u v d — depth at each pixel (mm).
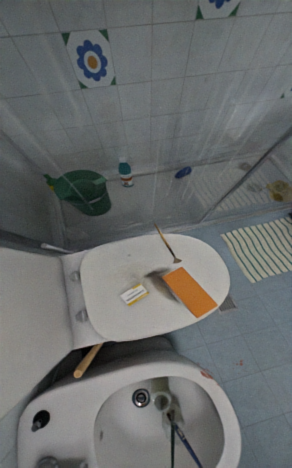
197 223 951
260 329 779
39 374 286
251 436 629
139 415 471
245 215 986
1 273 285
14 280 307
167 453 407
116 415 462
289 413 656
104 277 448
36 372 282
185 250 481
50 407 387
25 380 258
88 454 355
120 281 443
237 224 1019
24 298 314
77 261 517
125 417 467
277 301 831
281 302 829
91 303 423
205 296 272
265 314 806
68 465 348
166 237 502
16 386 241
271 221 1027
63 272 502
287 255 929
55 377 493
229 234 985
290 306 821
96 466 350
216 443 381
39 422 363
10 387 233
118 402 480
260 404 667
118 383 405
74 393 398
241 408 662
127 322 403
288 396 677
